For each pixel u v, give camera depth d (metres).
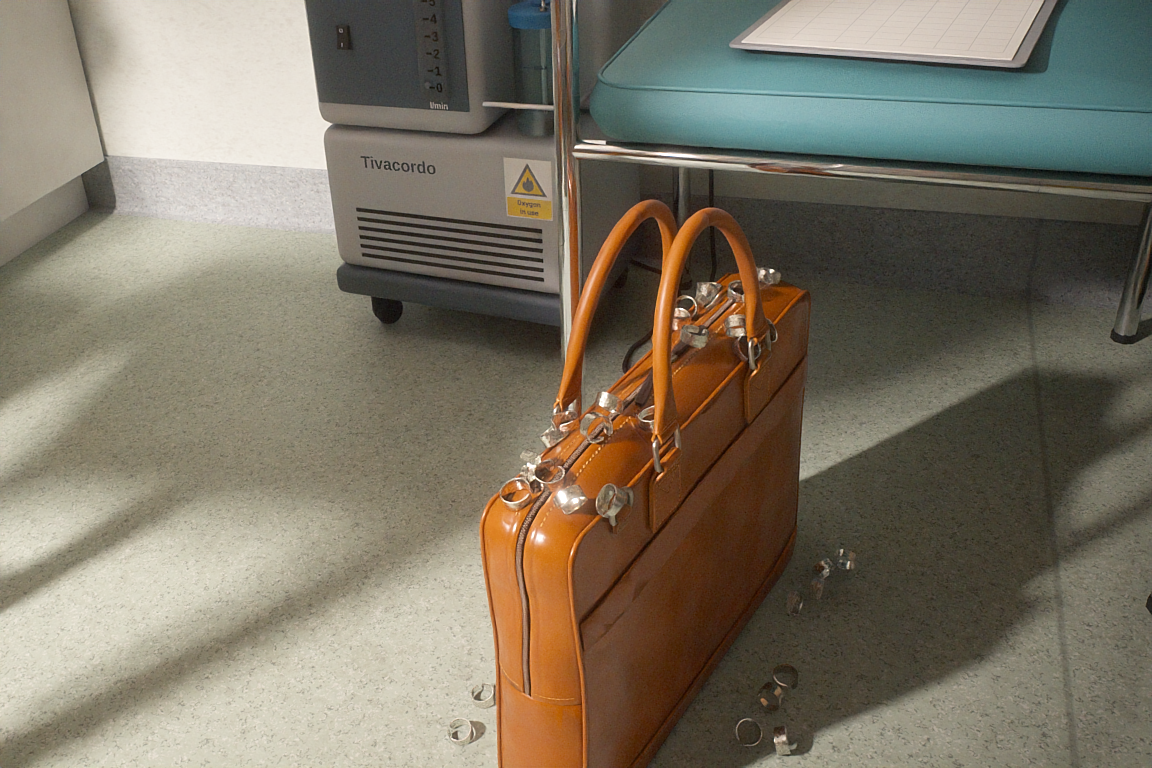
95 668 1.039
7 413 1.466
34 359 1.590
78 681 1.027
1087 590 0.987
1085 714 0.873
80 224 2.028
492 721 0.935
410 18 1.281
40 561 1.187
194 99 1.881
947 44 0.882
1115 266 1.386
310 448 1.319
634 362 1.408
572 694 0.764
